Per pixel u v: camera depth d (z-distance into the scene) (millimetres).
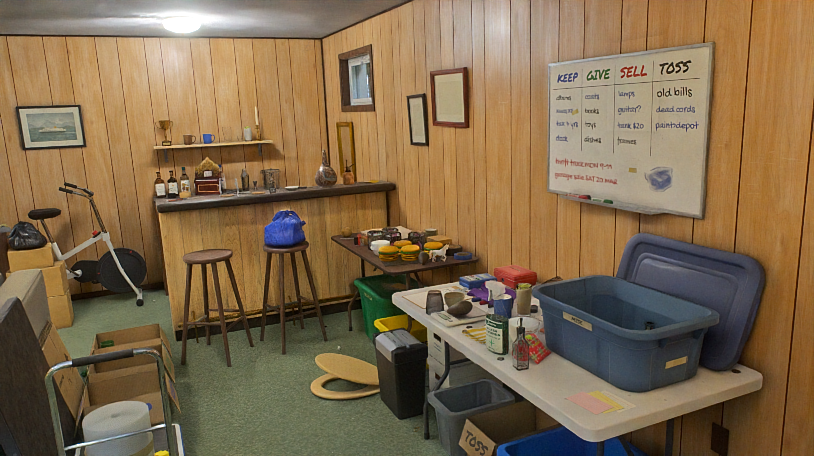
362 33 5155
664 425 2505
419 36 4165
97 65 5448
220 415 3401
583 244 2841
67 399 3289
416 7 4155
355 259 5021
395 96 4667
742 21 1981
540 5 2924
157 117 5724
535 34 2986
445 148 4006
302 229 4789
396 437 3104
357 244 4194
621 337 1891
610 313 2428
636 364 1899
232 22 4961
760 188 1992
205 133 5926
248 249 4638
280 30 5553
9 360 2469
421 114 4252
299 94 6242
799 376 1944
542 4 2910
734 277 2074
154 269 5943
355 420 3289
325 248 4895
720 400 1936
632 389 1930
